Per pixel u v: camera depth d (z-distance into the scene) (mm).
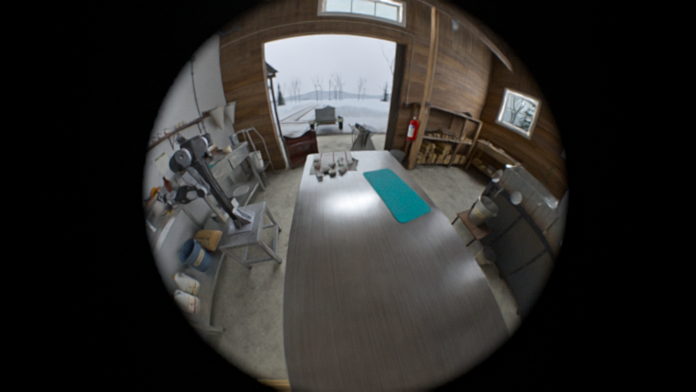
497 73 1309
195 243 598
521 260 593
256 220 893
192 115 726
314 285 303
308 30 981
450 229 453
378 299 280
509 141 1724
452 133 2220
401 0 647
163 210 345
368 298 283
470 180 2384
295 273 323
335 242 415
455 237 422
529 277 432
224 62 849
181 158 292
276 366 339
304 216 495
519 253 637
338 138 4004
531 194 575
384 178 719
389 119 2358
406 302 269
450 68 1548
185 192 352
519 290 491
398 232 451
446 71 1600
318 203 555
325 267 347
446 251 380
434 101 2033
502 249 858
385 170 789
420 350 160
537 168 1131
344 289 301
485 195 1108
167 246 402
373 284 313
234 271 885
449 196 1919
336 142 3682
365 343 191
